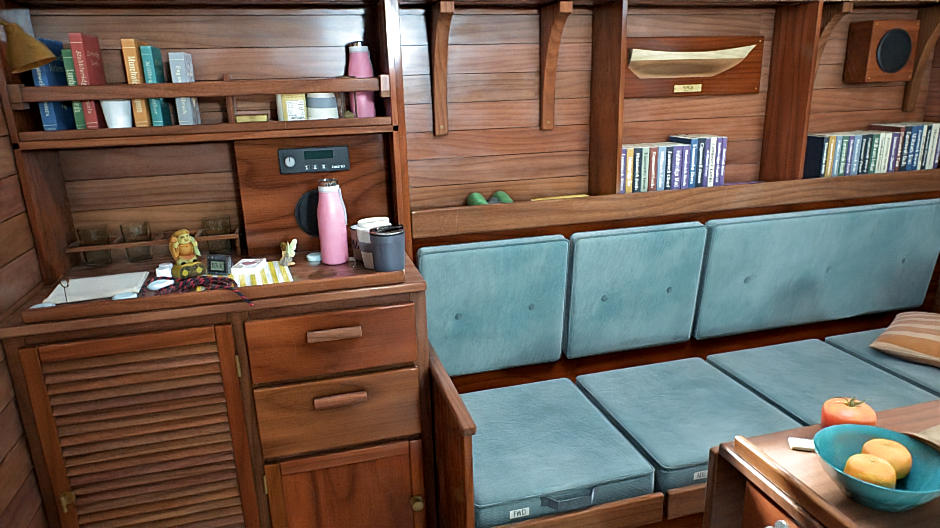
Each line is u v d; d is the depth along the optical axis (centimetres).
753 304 216.7
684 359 209.1
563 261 189.9
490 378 203.7
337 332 145.7
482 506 141.0
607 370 215.0
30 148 147.5
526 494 144.3
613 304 200.8
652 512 150.9
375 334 151.6
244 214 174.4
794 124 212.6
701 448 159.3
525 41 196.0
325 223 163.6
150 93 151.9
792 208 217.7
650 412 177.5
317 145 174.7
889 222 219.3
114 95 150.0
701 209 204.4
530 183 208.9
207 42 172.9
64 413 137.4
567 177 211.8
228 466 150.9
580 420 173.8
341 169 177.4
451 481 147.9
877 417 113.9
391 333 152.6
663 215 201.4
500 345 195.0
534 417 176.4
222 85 155.6
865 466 89.1
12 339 132.5
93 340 135.1
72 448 140.5
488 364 196.7
